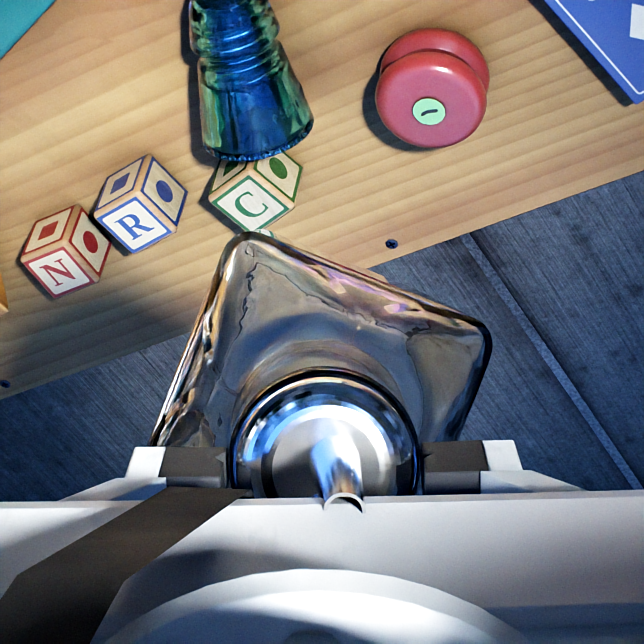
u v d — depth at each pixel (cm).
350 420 25.8
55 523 21.3
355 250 95.4
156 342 102.7
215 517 21.4
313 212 93.9
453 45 83.3
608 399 206.8
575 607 18.7
